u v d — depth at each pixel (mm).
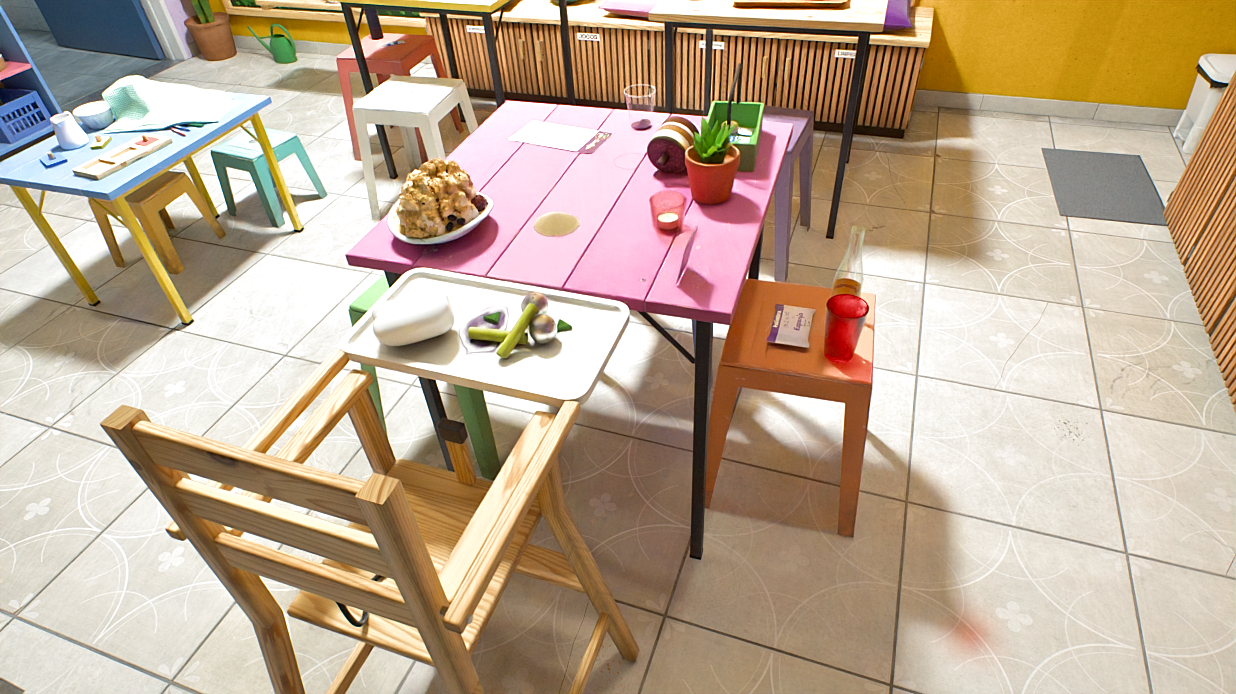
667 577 1614
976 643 1464
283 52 4257
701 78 3243
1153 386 1970
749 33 3027
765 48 3056
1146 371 2014
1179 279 2315
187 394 2152
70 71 4404
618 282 1183
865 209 2731
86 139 2277
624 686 1437
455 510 1090
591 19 3249
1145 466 1771
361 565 733
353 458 1930
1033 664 1426
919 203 2742
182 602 1629
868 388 1411
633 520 1733
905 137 3159
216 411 2091
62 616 1620
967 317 2228
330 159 3297
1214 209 2114
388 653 1514
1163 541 1615
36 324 2461
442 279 1206
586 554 1183
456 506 1096
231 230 2864
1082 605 1512
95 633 1584
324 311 2427
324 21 4241
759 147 1519
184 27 4399
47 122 3527
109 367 2266
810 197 2563
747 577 1603
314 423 991
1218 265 2022
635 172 1466
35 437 2051
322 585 807
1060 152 2973
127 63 4459
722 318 1118
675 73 3269
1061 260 2424
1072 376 2014
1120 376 2005
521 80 3560
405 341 1050
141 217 2519
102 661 1535
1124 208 2632
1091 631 1470
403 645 934
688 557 1648
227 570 871
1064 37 3037
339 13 4152
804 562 1623
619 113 1686
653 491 1794
